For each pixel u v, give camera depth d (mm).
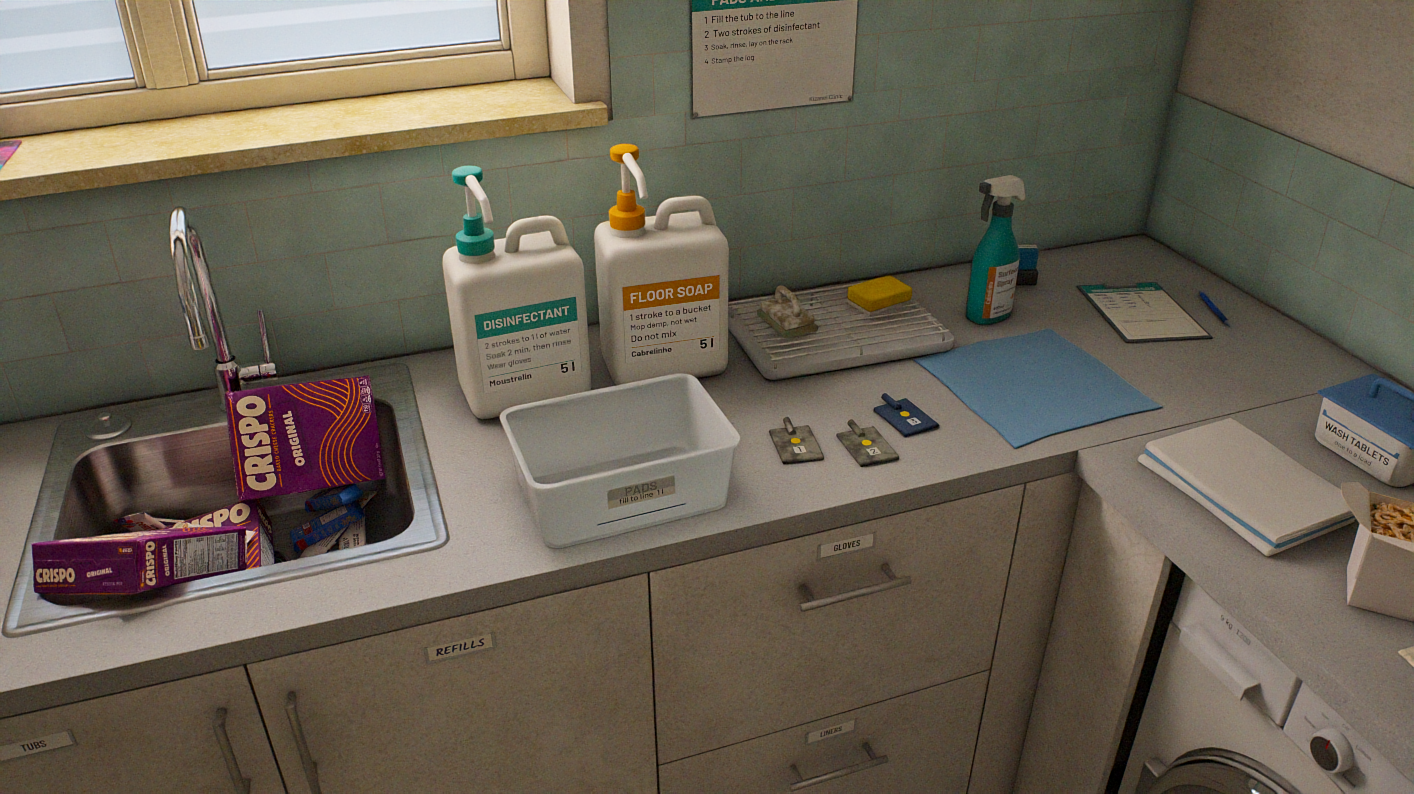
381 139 1611
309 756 1315
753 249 1955
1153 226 2226
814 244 1994
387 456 1740
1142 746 1636
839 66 1832
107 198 1545
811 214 1960
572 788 1564
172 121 1672
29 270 1555
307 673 1303
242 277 1669
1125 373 1758
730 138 1833
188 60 1651
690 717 1573
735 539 1430
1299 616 1267
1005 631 1726
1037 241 2168
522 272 1544
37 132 1626
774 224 1944
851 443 1577
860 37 1821
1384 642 1227
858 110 1888
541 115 1676
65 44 1603
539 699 1454
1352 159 1751
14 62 1591
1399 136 1660
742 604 1494
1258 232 1963
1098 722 1672
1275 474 1455
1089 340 1854
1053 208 2140
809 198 1942
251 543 1533
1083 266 2111
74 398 1670
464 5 1776
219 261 1645
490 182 1730
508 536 1410
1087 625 1657
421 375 1765
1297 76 1824
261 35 1693
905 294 1873
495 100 1740
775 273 1996
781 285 1821
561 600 1381
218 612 1286
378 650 1322
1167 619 1870
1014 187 1802
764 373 1739
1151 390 1712
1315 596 1296
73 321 1612
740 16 1731
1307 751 1308
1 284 1550
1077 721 1728
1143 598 1515
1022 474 1557
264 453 1575
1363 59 1695
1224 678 1394
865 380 1743
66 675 1196
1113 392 1704
